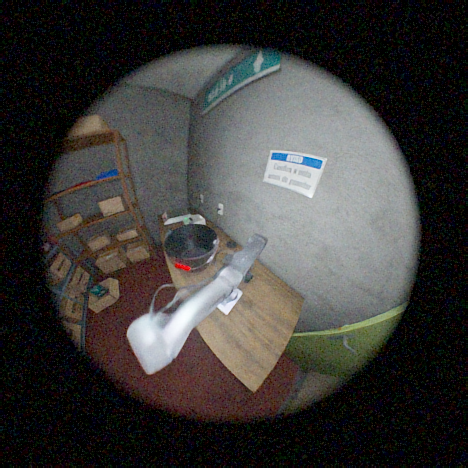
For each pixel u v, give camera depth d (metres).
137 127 0.411
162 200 1.277
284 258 0.528
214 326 0.309
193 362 0.400
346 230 0.222
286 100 0.145
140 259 1.151
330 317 0.290
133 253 1.017
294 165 0.310
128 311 0.574
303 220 0.378
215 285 0.176
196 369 0.344
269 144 0.344
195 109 0.578
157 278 1.101
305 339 0.294
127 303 0.641
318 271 0.362
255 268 0.643
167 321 0.097
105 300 0.436
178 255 0.581
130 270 1.023
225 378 0.300
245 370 0.150
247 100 0.249
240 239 0.817
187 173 1.308
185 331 0.077
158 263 1.317
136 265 1.137
